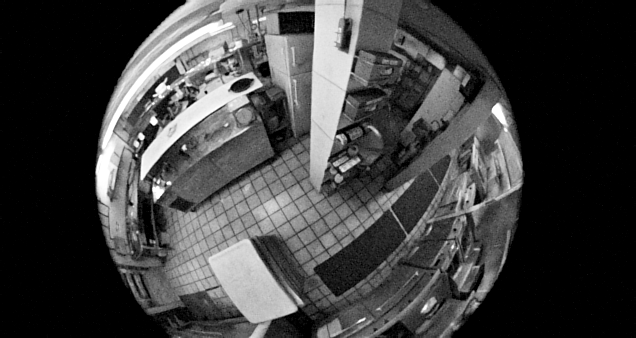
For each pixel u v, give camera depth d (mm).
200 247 1473
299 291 920
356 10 143
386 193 1874
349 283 1367
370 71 307
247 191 1869
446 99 894
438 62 988
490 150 1048
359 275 1411
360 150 1268
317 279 1411
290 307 625
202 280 1234
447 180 1967
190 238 1506
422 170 1131
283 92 1517
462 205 1092
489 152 1107
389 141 1543
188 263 1312
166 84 1691
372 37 241
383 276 1379
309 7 971
